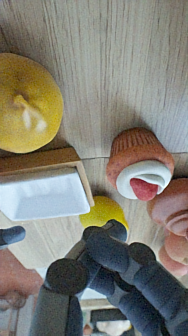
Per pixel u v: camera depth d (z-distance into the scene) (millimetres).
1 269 3489
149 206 338
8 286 4313
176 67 207
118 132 265
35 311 95
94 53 194
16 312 4745
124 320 1203
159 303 105
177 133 271
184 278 819
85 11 170
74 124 253
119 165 235
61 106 173
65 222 432
